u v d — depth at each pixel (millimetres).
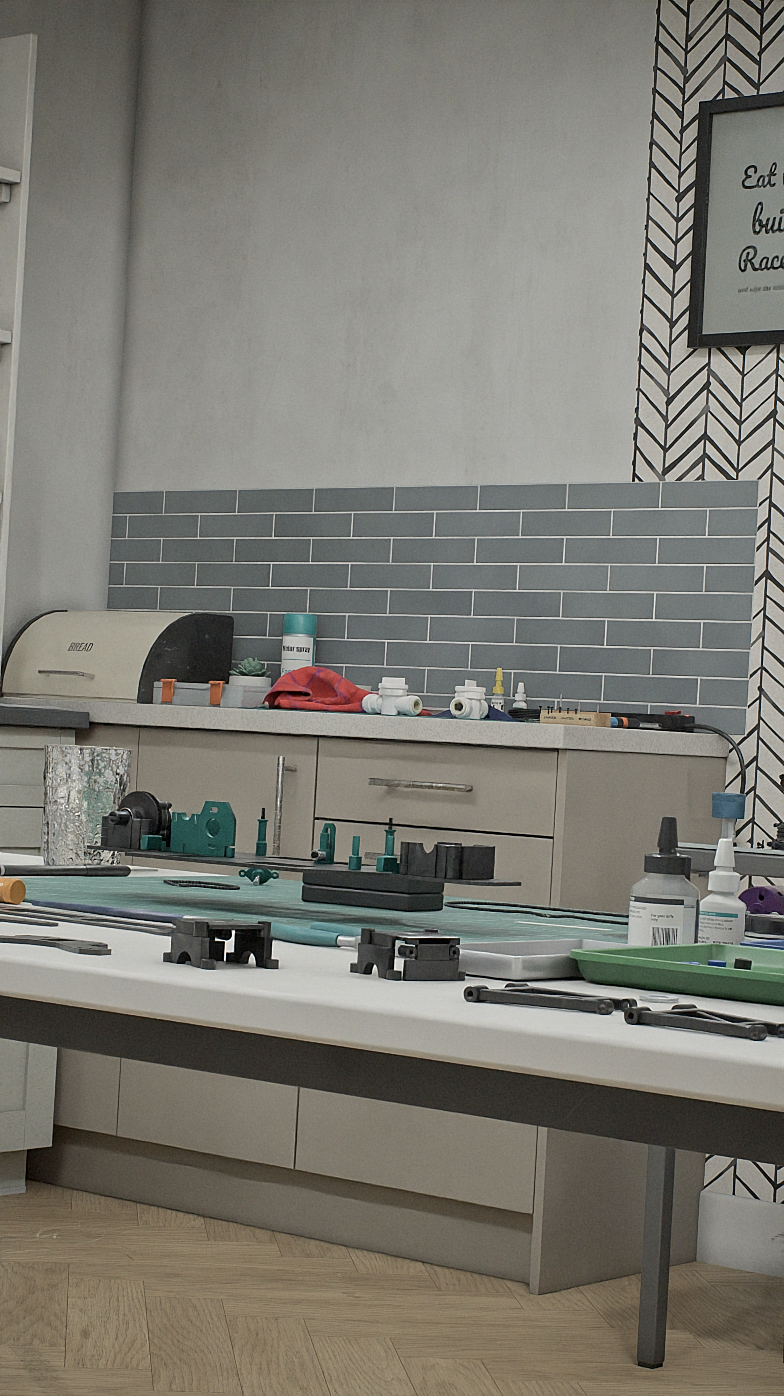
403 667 5115
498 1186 4335
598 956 1454
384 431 5173
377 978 1425
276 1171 4706
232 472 5412
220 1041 1434
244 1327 3933
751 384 4669
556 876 4292
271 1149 4636
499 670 4910
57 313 5471
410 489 5123
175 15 5571
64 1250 4427
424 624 5086
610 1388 3682
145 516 5552
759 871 3738
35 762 4856
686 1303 4278
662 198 4802
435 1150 4417
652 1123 1263
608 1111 1279
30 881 2045
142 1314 3981
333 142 5288
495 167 5037
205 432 5463
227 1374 3641
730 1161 4621
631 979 1446
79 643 5258
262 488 5360
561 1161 4314
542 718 4489
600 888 4375
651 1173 3824
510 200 5012
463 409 5057
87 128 5520
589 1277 4387
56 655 5275
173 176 5553
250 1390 3560
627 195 4849
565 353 4917
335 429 5249
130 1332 3860
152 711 4830
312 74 5330
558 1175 4309
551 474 4924
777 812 4597
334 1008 1298
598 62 4902
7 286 5074
